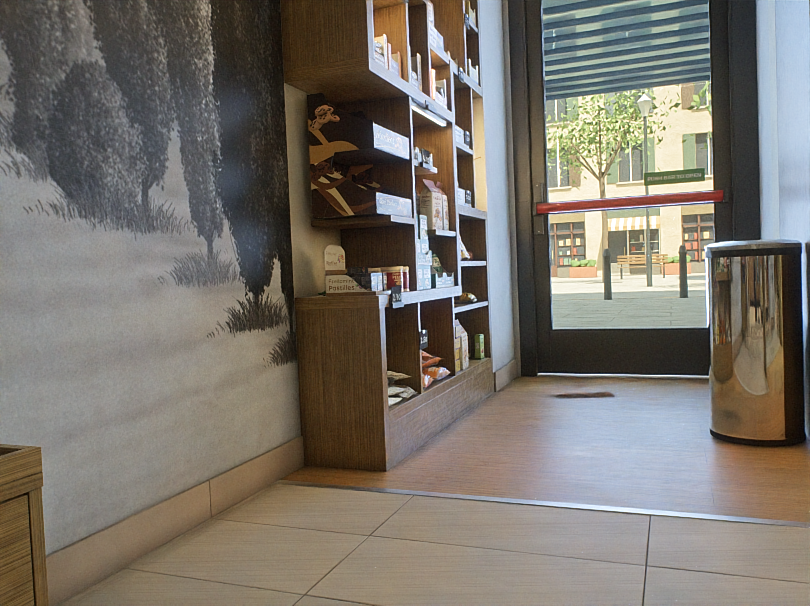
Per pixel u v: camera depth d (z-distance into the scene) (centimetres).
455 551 152.3
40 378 133.7
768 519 162.7
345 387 218.9
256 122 206.0
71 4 142.9
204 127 182.9
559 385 357.2
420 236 257.8
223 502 184.6
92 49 147.8
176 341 170.5
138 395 158.0
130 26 158.5
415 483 202.2
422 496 190.4
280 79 219.4
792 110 247.4
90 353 145.3
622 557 145.8
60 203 139.1
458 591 133.3
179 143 173.4
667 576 136.0
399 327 249.6
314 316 221.6
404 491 194.5
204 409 180.0
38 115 134.7
